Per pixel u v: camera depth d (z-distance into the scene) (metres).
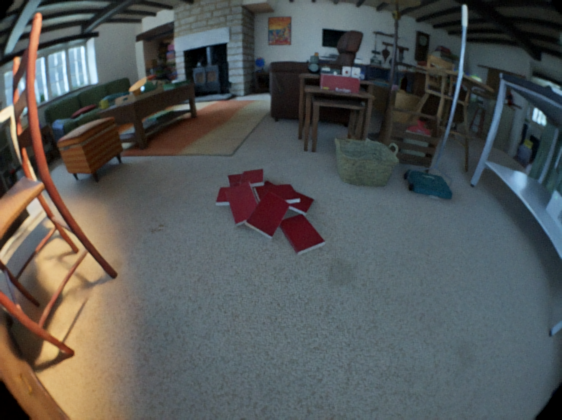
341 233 0.793
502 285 0.478
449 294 0.521
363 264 0.668
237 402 0.317
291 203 0.896
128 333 0.414
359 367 0.388
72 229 0.390
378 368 0.377
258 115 2.269
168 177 1.142
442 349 0.372
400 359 0.385
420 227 0.807
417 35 2.853
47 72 1.261
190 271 0.634
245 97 3.542
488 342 0.322
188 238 0.756
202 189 1.035
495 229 0.752
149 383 0.310
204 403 0.302
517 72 1.396
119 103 1.301
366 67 3.592
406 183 1.113
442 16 1.942
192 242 0.741
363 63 3.624
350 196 0.996
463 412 0.169
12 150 0.870
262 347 0.448
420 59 3.141
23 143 0.258
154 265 0.637
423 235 0.765
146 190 1.029
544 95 0.295
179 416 0.255
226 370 0.387
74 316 0.385
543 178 0.802
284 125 1.949
